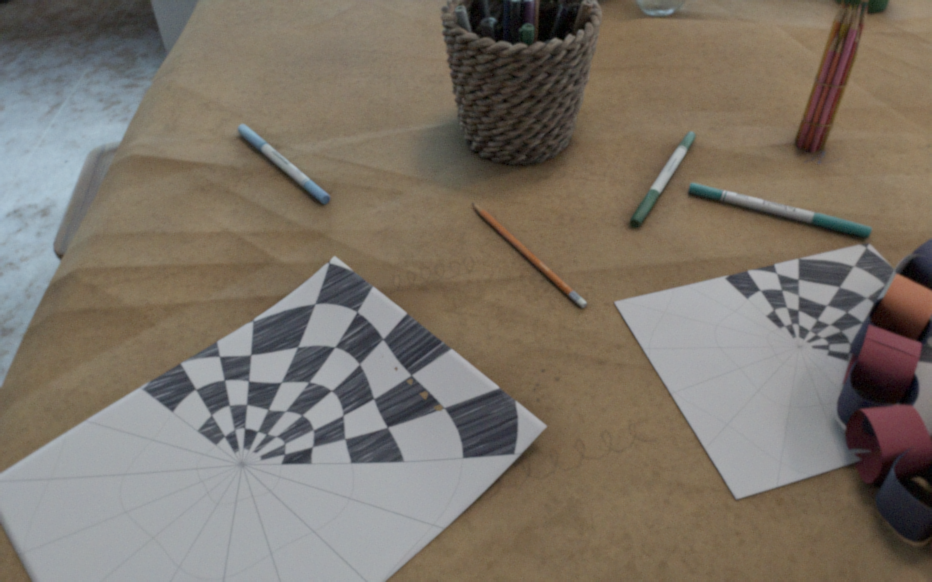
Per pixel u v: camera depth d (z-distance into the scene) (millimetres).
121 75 2828
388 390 623
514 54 737
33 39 3091
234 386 635
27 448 594
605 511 550
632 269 731
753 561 521
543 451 586
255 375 643
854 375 598
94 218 813
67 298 714
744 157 859
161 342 673
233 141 898
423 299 706
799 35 1025
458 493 558
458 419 596
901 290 631
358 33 1091
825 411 608
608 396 623
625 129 904
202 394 630
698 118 918
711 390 625
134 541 536
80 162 2427
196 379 641
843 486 561
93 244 769
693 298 701
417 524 543
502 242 763
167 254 756
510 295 708
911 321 620
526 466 575
